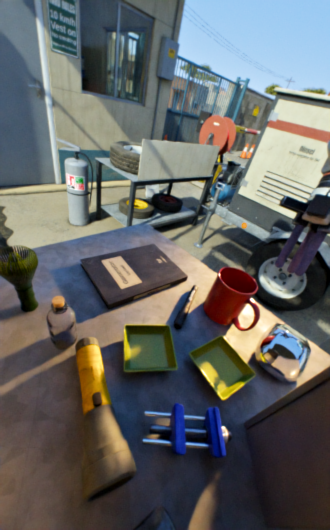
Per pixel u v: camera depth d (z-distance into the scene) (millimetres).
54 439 255
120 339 374
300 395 223
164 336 389
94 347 318
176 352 377
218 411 286
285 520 213
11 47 1973
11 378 295
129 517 221
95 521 214
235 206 2054
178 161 1936
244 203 1981
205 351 380
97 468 206
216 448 258
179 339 399
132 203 1864
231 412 319
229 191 3246
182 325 411
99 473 203
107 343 364
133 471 217
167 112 6201
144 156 1659
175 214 2555
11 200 2354
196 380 346
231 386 341
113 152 1852
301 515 197
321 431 193
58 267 480
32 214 2222
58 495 222
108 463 209
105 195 2980
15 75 2093
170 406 308
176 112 6377
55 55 2181
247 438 296
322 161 1477
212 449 259
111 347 359
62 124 2567
